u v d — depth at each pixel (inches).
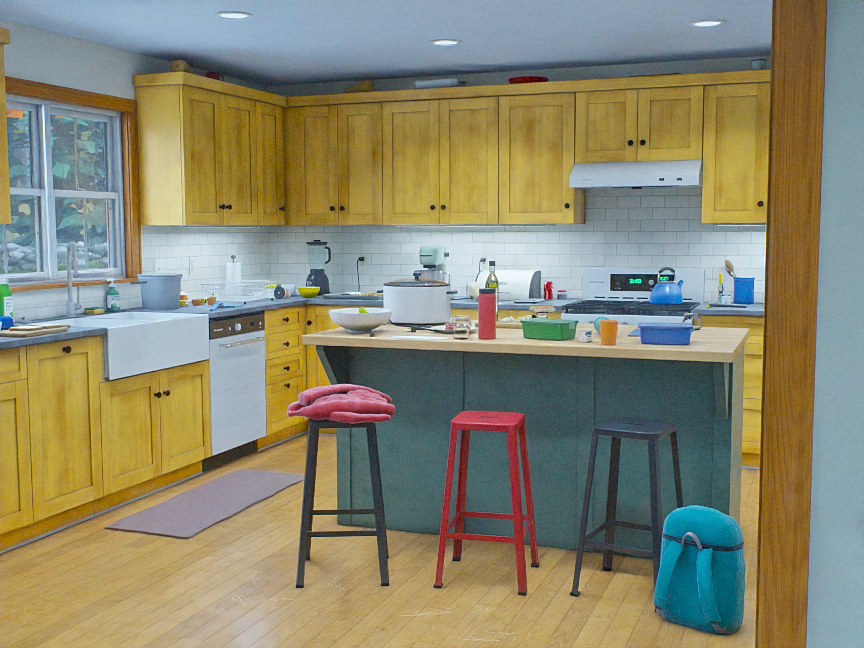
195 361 214.96
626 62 248.47
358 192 266.45
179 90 228.37
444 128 255.98
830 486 59.39
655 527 143.14
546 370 169.76
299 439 261.46
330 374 178.68
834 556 59.66
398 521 182.19
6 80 195.72
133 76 231.26
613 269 253.49
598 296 255.44
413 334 173.75
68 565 163.97
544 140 247.36
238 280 261.23
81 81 216.17
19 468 169.99
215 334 223.40
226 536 179.16
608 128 241.53
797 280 58.39
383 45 224.31
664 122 236.75
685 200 248.70
